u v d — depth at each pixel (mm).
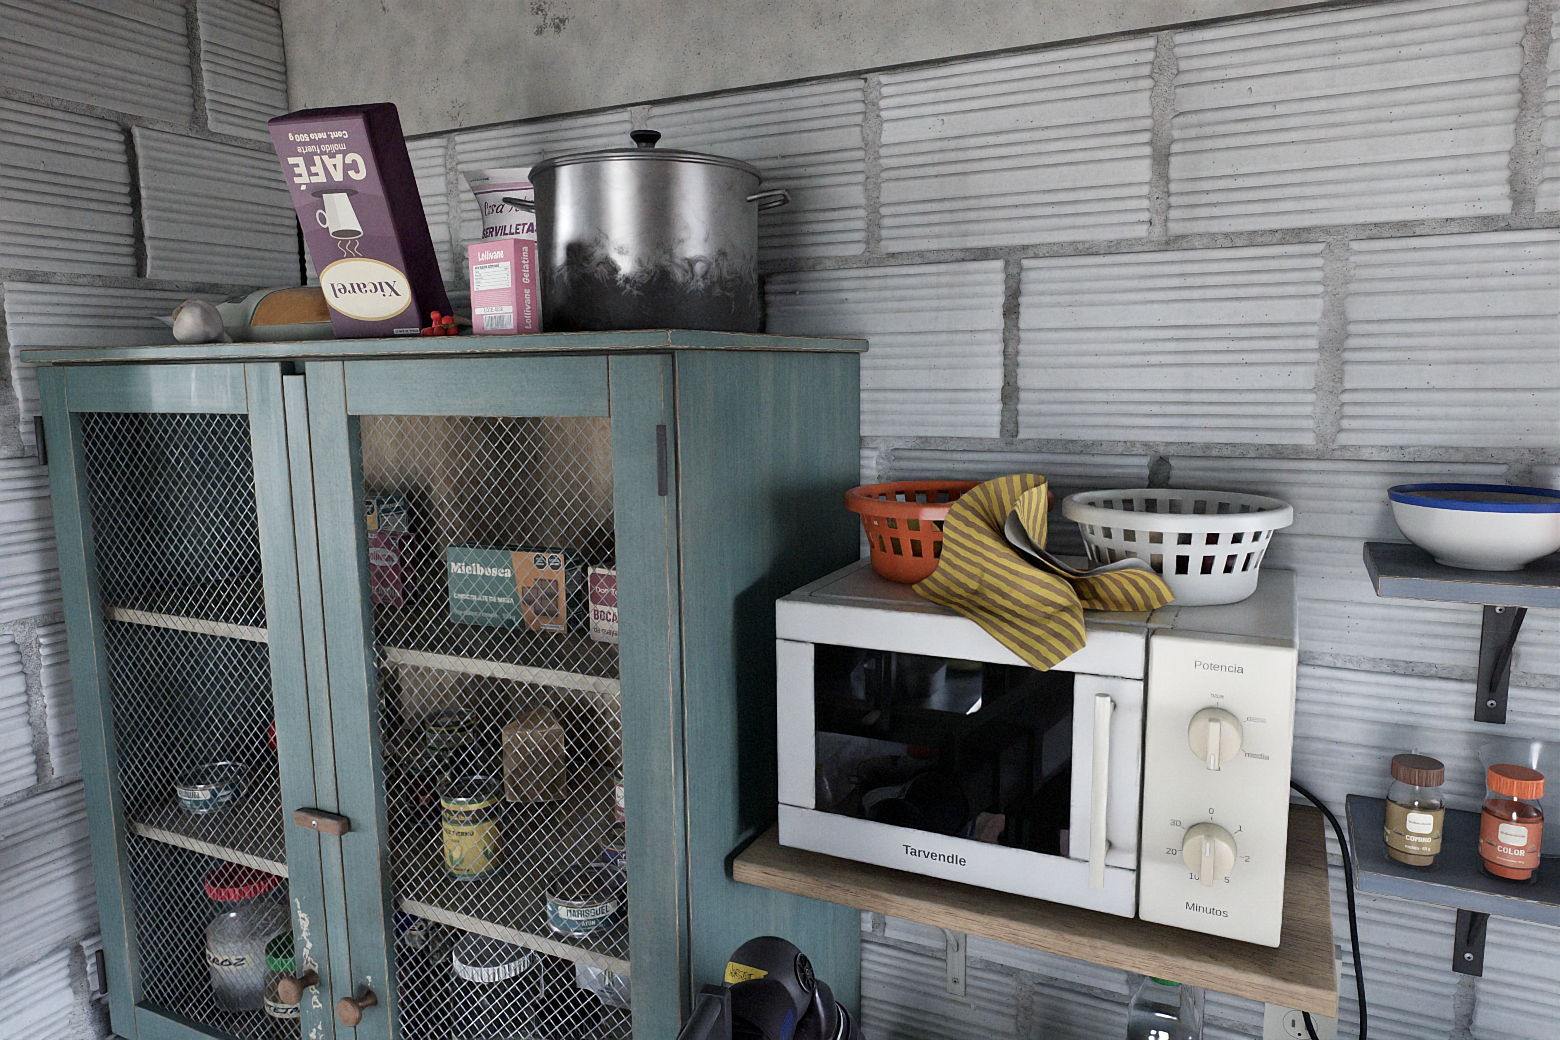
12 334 1298
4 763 1314
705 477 945
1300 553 1092
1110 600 927
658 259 1018
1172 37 1086
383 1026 1145
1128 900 864
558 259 1048
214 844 1288
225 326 1281
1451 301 1004
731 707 1014
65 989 1395
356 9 1548
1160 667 828
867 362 1273
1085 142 1129
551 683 1016
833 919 1288
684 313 1034
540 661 1040
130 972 1352
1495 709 1029
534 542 1527
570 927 1063
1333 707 1098
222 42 1527
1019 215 1172
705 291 1042
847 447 1249
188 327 1180
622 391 896
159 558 1399
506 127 1469
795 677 974
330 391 1049
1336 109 1025
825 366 1177
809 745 978
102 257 1389
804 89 1262
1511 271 982
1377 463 1051
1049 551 1207
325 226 1041
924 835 938
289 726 1146
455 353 988
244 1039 1283
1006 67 1157
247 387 1102
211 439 1458
